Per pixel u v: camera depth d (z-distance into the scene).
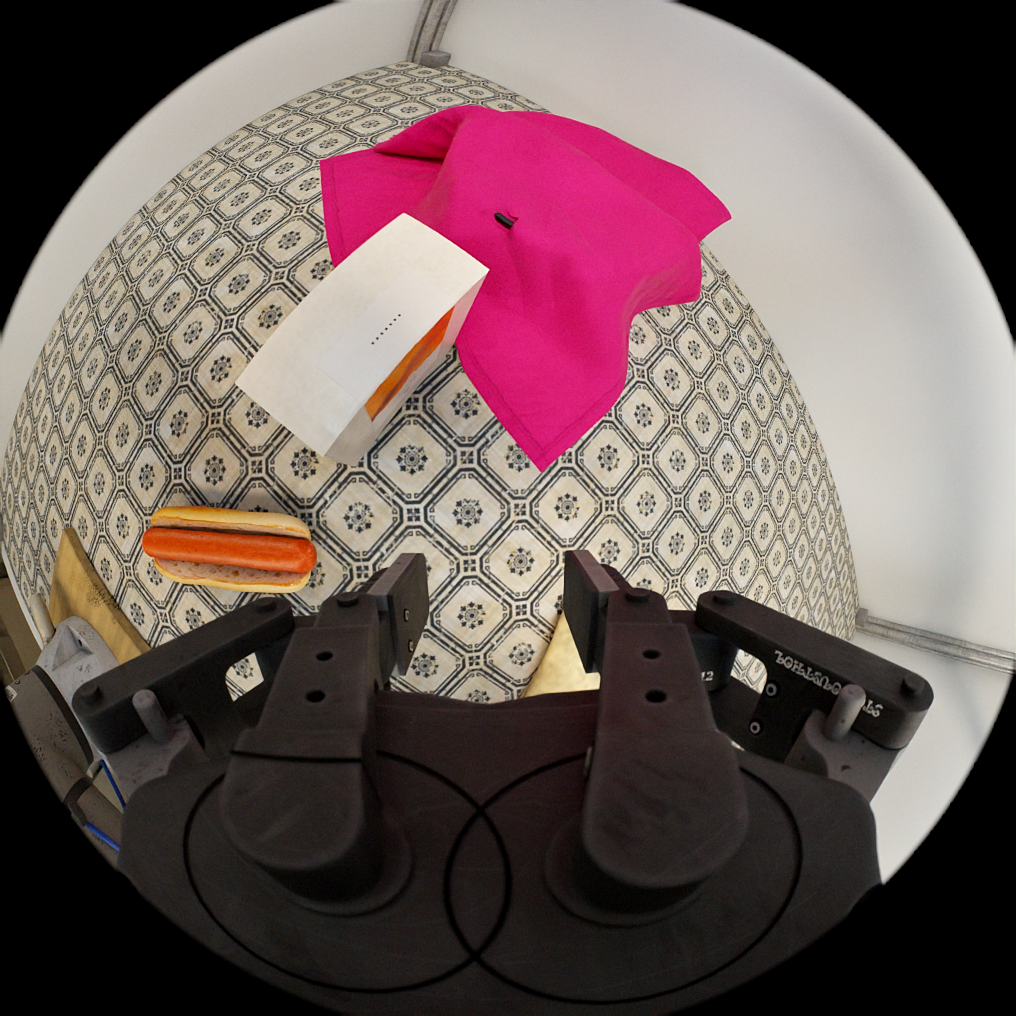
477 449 0.239
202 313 0.171
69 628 0.106
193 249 0.156
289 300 0.193
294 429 0.116
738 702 0.058
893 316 0.154
